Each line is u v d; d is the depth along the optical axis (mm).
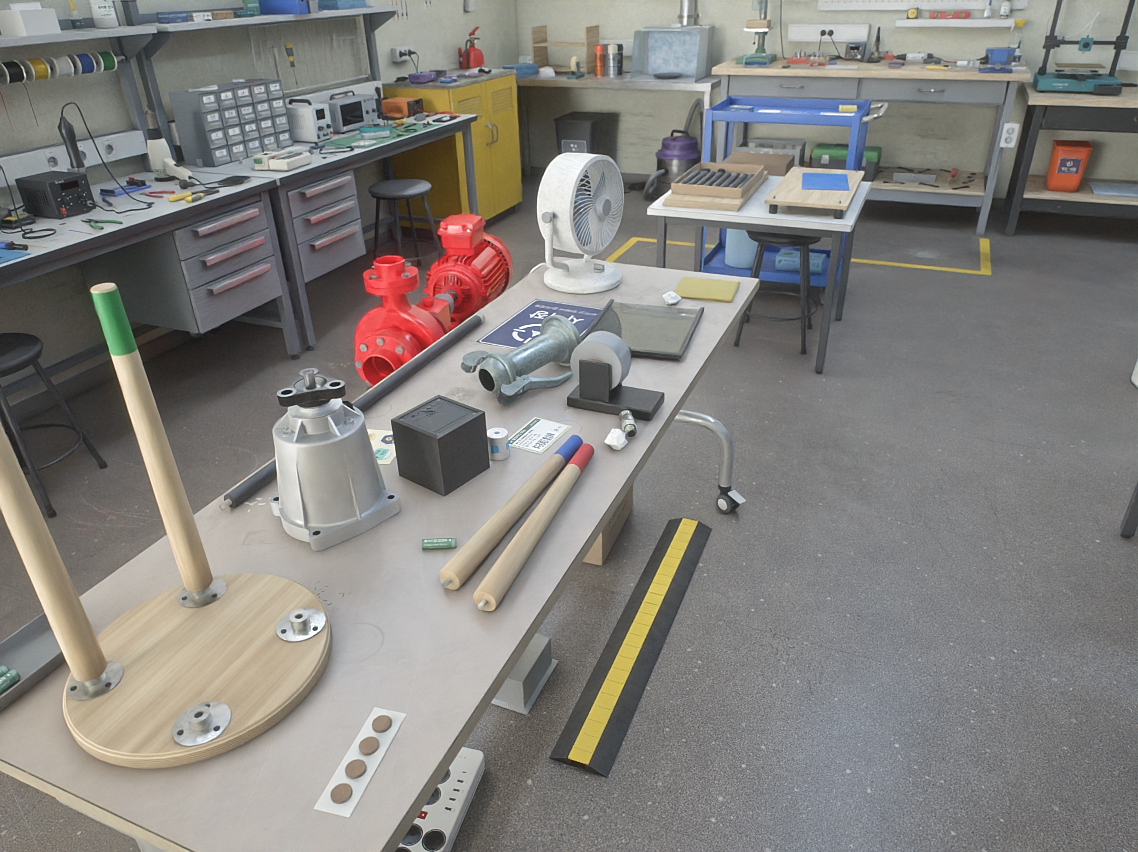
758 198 3281
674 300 1988
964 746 1708
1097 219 5074
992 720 1765
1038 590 2122
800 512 2448
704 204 3146
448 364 1730
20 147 2902
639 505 2500
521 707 1821
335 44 4205
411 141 3946
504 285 3765
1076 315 3733
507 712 1815
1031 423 2881
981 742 1716
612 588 2169
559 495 1246
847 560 2247
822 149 5078
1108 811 1571
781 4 5273
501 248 3713
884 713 1788
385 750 873
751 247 4039
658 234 3259
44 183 2639
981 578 2169
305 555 1172
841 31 5165
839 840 1532
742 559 2262
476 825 1577
